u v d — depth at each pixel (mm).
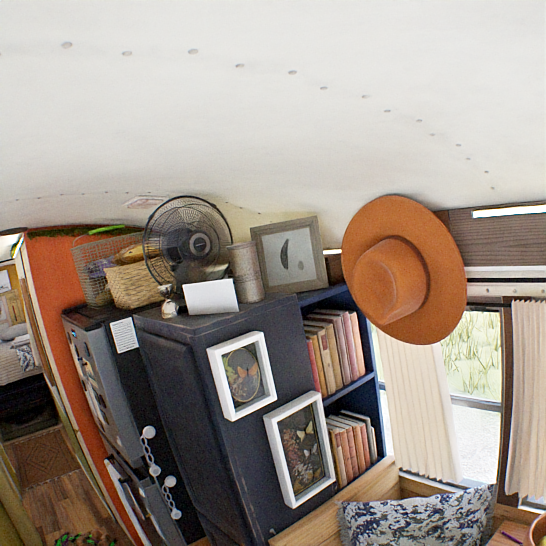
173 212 1090
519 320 827
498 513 1015
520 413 874
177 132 627
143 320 1150
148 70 382
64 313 1592
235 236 1667
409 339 1077
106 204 1249
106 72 360
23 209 1045
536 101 462
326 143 737
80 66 329
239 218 1469
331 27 334
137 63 358
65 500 2542
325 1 286
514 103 484
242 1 276
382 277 959
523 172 712
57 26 244
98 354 1200
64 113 440
